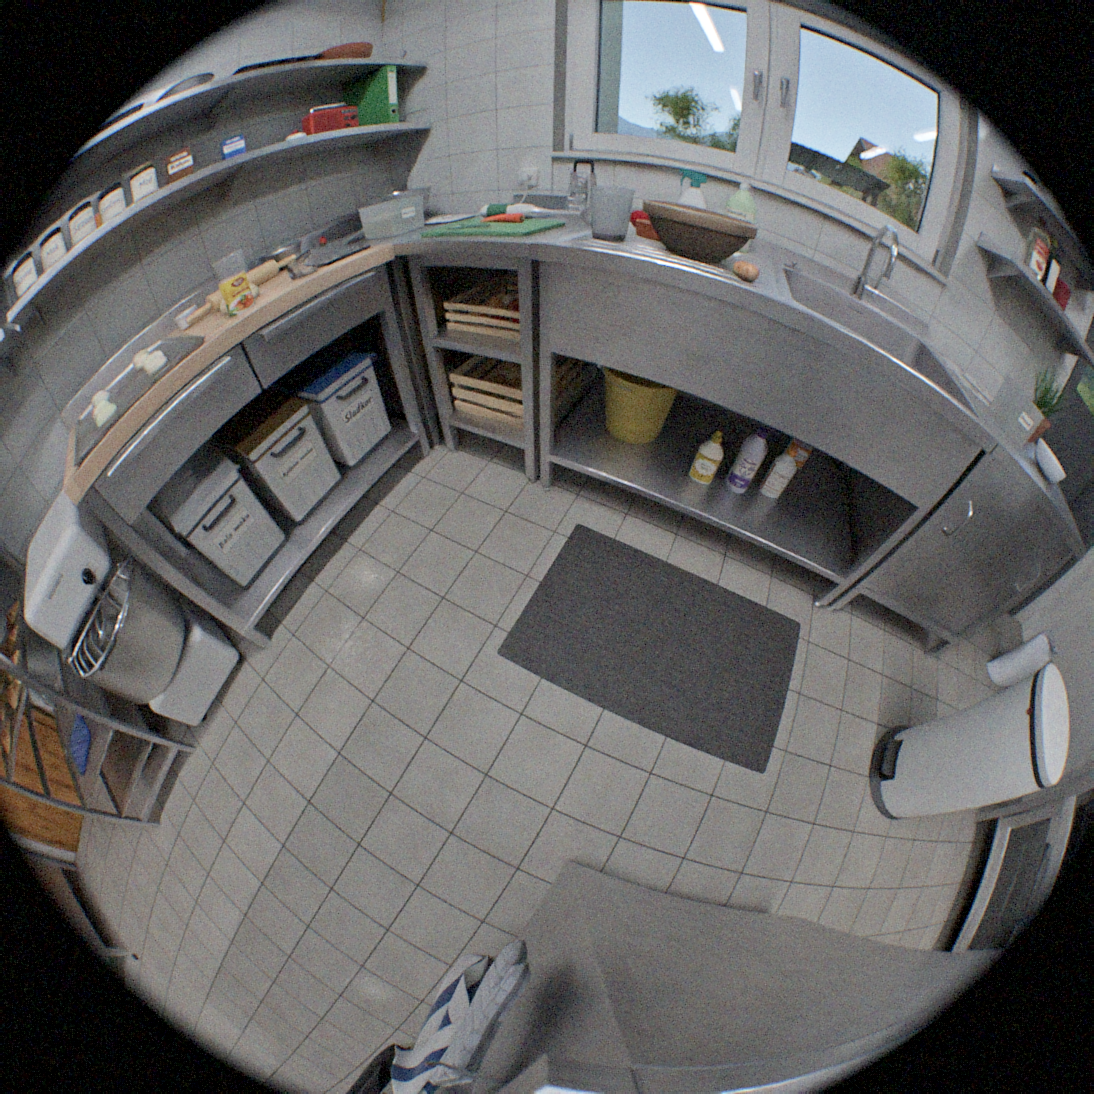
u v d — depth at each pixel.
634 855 0.748
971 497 0.541
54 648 0.456
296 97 0.413
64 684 0.335
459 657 1.068
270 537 1.016
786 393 0.691
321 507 1.181
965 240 0.340
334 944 0.510
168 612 0.662
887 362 0.490
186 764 0.745
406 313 1.040
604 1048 0.081
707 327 0.676
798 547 1.062
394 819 0.786
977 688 0.862
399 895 0.654
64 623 0.339
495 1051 0.139
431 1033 0.203
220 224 0.620
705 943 0.303
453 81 0.634
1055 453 0.549
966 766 0.424
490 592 1.191
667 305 0.681
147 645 0.554
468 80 0.627
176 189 0.287
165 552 1.005
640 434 1.258
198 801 0.680
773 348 0.632
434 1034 0.192
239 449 0.844
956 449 0.491
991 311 0.436
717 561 1.265
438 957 0.545
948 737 0.550
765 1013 0.095
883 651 1.036
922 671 0.965
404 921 0.605
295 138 0.481
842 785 0.788
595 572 1.231
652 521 1.360
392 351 1.091
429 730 0.942
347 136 0.636
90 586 0.426
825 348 0.563
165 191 0.258
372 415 1.247
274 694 0.952
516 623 1.130
